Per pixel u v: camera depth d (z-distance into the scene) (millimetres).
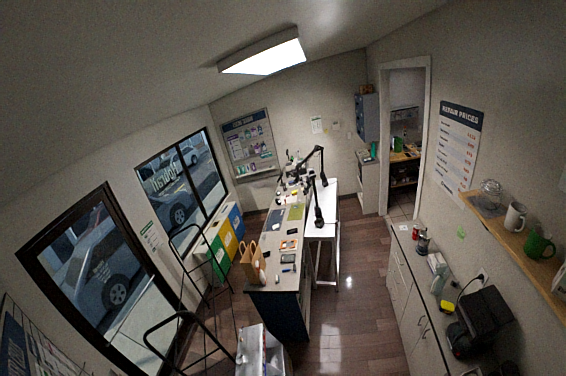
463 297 671
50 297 730
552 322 295
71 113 428
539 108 349
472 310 607
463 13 624
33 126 286
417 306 1133
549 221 345
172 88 1031
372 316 1822
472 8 556
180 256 2324
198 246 2607
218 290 2747
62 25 157
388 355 1463
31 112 239
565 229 278
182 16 391
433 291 972
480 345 612
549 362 272
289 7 609
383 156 2560
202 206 2953
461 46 709
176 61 664
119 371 1139
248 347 1186
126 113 924
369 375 1393
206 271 2653
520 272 481
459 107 838
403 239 1449
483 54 574
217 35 623
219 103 3241
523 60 374
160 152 2147
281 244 1824
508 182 551
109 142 1384
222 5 435
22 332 309
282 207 2428
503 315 501
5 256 447
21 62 128
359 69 2643
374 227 2878
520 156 470
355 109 2924
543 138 350
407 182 2926
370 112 2420
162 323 996
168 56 576
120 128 1178
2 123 162
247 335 1263
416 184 3239
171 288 2039
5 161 256
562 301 225
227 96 3162
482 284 734
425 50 1065
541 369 300
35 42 131
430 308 946
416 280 1129
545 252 344
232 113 3299
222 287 2780
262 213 4271
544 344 312
